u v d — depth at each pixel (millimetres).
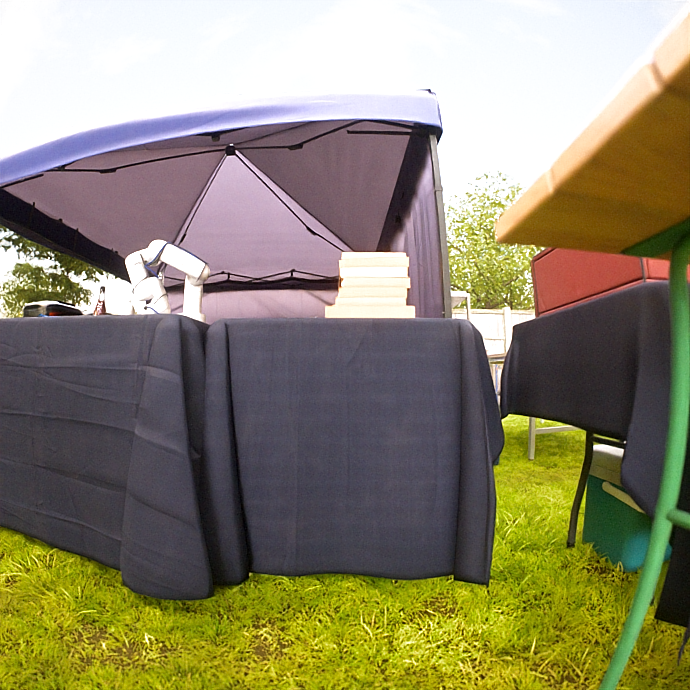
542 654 449
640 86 124
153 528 647
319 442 861
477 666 465
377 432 865
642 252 322
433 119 1367
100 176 2410
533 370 853
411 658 507
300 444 851
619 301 543
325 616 665
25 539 731
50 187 2163
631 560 650
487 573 689
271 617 651
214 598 695
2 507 752
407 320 915
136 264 1236
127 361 810
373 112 1358
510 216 316
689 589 311
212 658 492
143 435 721
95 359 820
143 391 764
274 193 3428
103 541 719
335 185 2792
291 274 4423
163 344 793
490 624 586
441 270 1354
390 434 861
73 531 743
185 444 731
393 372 888
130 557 627
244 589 730
